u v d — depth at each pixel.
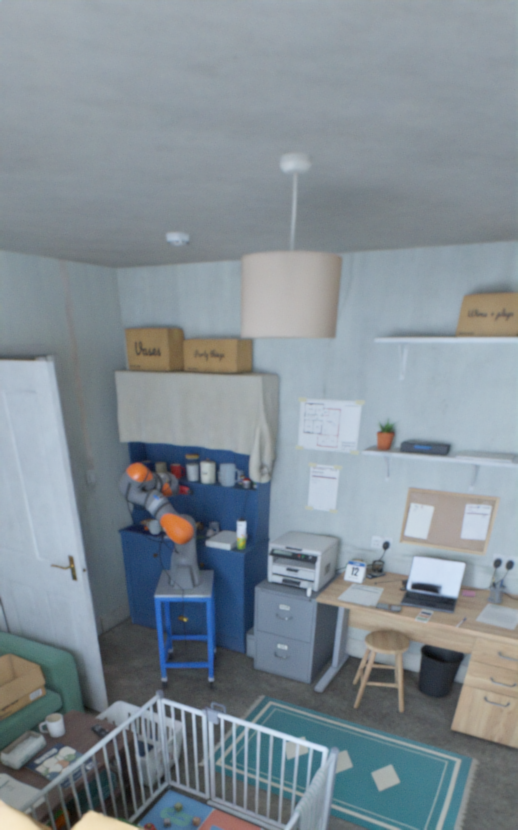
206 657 4.229
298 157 1.424
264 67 0.975
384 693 3.802
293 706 3.656
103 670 4.058
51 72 0.994
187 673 4.025
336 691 3.823
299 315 1.525
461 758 3.203
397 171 1.573
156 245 2.806
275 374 3.479
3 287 3.035
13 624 3.632
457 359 3.021
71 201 1.918
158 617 3.538
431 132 1.279
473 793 2.961
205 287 3.484
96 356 3.748
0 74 1.002
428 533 3.538
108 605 4.563
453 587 3.341
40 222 2.262
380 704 3.687
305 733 3.404
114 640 4.465
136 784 2.860
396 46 0.905
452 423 3.181
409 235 2.532
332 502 3.754
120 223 2.278
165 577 3.709
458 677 3.911
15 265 3.063
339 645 3.917
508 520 3.283
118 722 3.315
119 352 3.926
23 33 0.868
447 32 0.864
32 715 2.881
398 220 2.215
